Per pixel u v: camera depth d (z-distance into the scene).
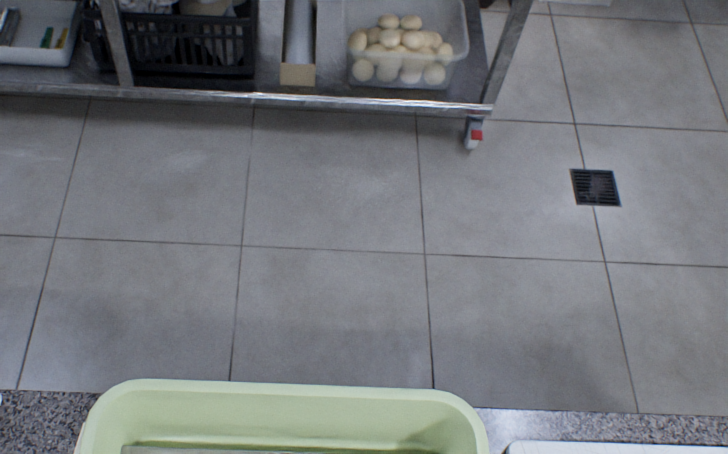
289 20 2.206
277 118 2.311
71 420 0.780
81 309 1.922
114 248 2.026
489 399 1.848
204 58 2.092
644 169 2.277
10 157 2.175
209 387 0.704
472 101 2.149
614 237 2.134
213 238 2.061
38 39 2.188
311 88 2.143
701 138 2.359
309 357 1.883
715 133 2.374
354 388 0.711
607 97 2.435
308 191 2.165
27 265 1.984
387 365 1.883
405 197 2.172
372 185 2.189
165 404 0.723
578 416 0.812
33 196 2.105
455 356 1.906
